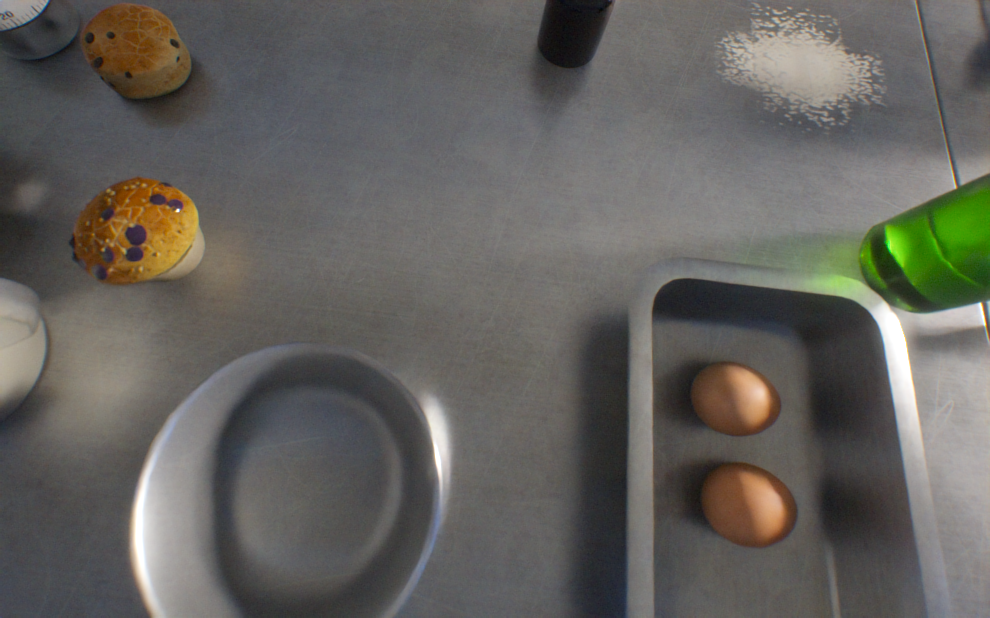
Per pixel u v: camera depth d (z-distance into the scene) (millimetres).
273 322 356
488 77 436
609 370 359
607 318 371
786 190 417
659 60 453
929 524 278
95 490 315
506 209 396
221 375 287
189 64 410
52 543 305
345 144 406
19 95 403
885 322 315
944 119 451
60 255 363
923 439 356
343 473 324
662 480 336
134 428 328
